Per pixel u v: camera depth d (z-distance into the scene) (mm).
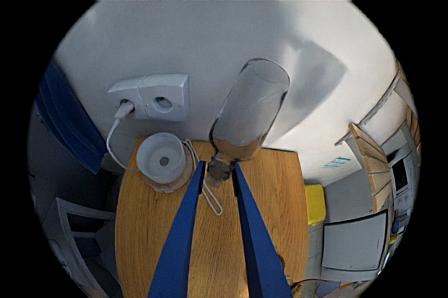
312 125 270
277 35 107
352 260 300
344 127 250
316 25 67
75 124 191
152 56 136
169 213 247
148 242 200
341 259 437
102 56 95
